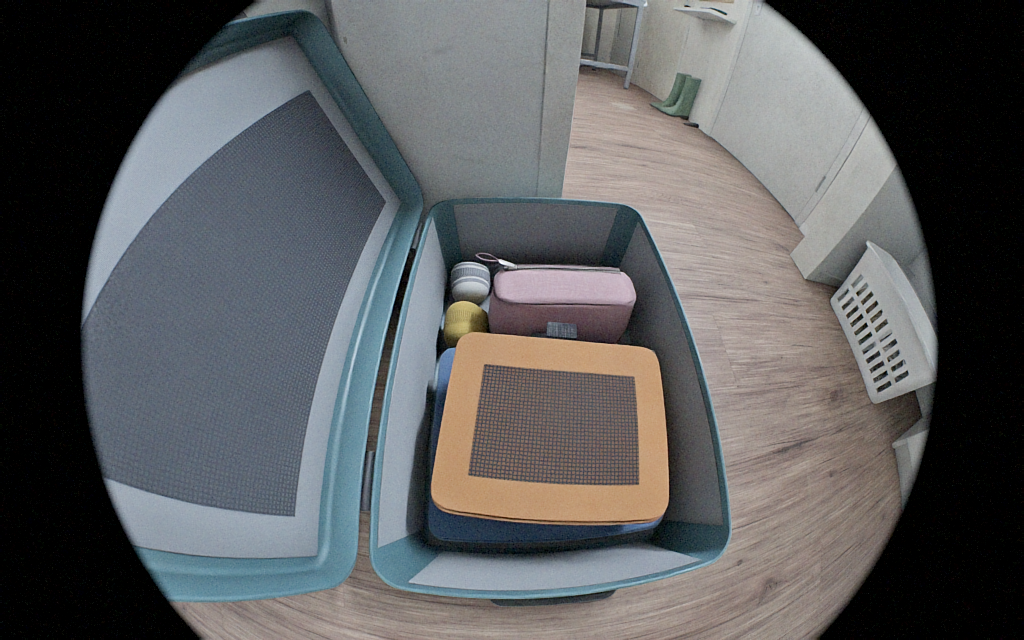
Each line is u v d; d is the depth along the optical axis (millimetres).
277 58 148
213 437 129
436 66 294
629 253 494
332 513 218
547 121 379
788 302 588
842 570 222
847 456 360
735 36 676
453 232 513
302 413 217
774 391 461
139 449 70
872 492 291
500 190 514
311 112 221
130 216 65
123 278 68
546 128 391
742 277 624
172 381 104
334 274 279
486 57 287
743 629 232
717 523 222
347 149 293
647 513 230
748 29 562
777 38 441
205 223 129
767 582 271
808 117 543
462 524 295
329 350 265
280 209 203
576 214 475
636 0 1020
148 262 86
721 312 562
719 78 980
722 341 524
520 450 264
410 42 253
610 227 497
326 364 258
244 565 116
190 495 97
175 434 100
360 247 325
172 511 80
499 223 496
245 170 158
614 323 427
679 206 772
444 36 252
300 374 224
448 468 256
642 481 246
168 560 61
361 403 270
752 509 351
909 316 264
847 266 553
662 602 293
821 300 602
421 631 280
